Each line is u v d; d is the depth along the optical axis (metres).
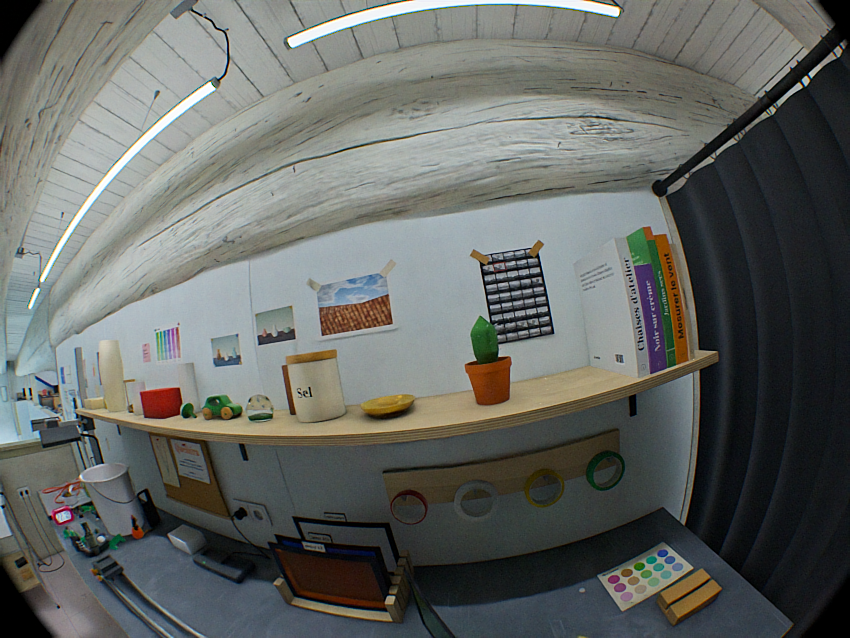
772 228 0.250
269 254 0.722
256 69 0.602
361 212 0.674
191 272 0.742
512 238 0.655
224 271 0.739
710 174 0.382
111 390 0.619
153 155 0.725
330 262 0.699
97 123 0.379
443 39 0.665
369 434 0.420
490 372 0.466
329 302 0.691
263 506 0.659
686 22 0.359
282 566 0.456
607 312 0.483
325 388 0.533
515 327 0.639
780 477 0.194
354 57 0.686
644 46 0.567
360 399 0.668
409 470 0.626
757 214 0.277
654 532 0.460
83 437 0.875
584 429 0.605
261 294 0.717
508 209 0.660
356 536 0.577
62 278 0.929
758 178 0.251
